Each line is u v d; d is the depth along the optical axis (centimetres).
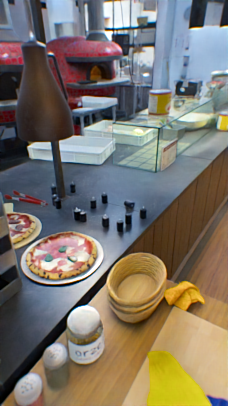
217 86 288.7
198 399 70.6
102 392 75.3
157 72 634.0
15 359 81.5
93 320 79.0
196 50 579.1
